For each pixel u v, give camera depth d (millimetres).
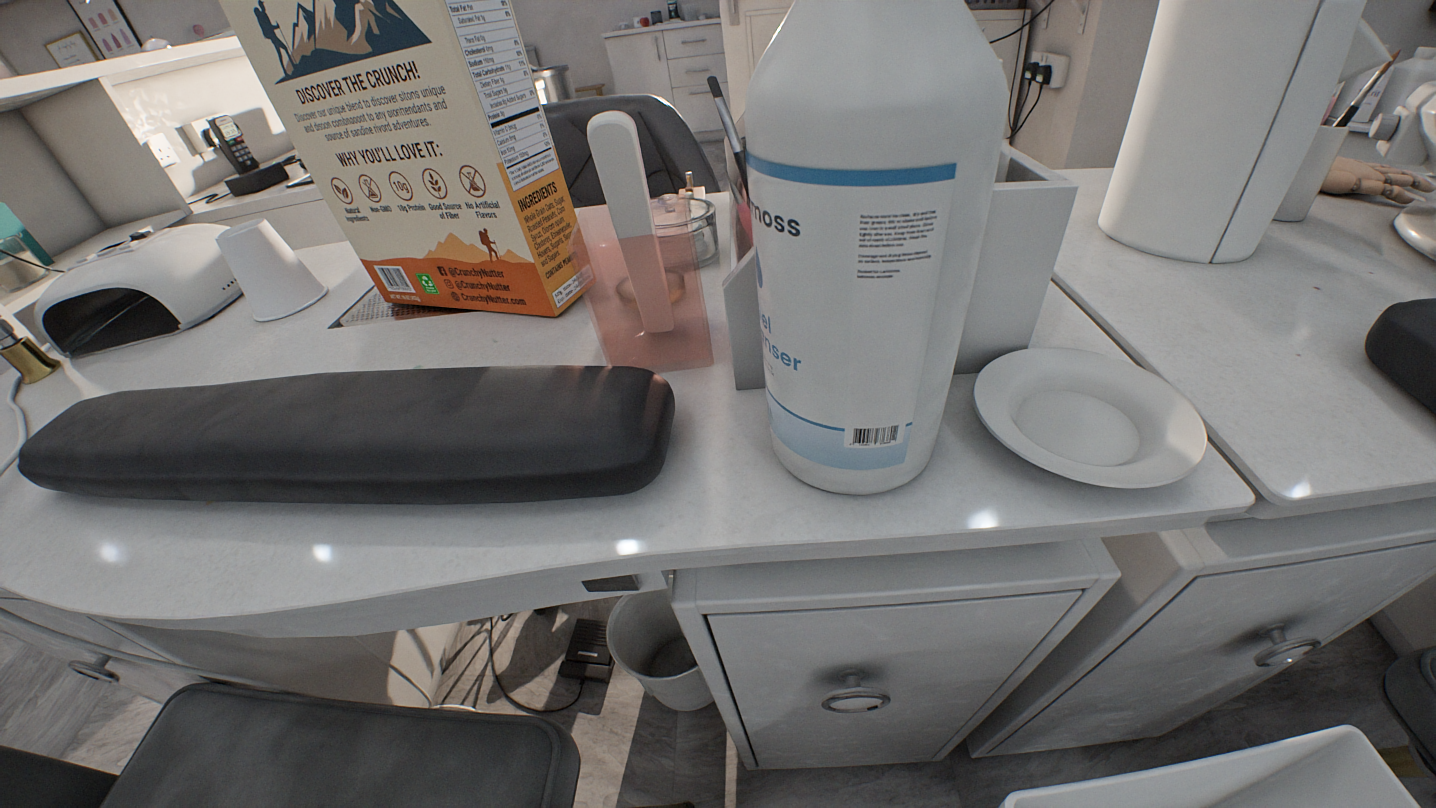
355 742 423
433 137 324
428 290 440
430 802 382
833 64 129
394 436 246
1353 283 347
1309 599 345
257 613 225
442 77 291
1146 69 356
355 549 250
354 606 244
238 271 453
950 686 443
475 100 298
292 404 270
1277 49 276
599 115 211
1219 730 702
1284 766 252
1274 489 219
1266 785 268
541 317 417
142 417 286
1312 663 745
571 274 416
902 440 217
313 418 260
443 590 234
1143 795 251
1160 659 418
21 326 699
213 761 408
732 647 369
